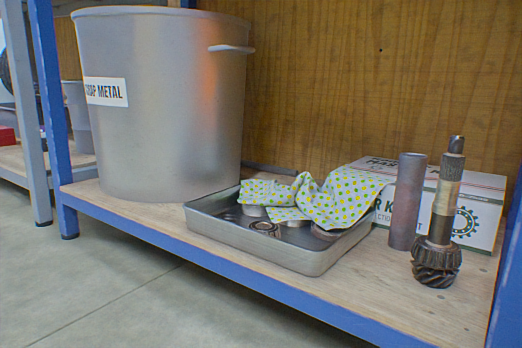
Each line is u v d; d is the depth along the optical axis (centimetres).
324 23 96.7
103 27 73.1
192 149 81.8
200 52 76.0
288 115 109.5
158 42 72.5
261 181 85.3
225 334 64.9
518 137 76.7
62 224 98.5
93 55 76.8
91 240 99.6
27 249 93.8
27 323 66.5
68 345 61.5
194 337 64.0
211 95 80.4
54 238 100.3
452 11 78.9
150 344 62.1
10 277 81.1
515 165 78.0
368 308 47.4
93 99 81.4
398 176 61.4
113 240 99.9
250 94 116.4
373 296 50.1
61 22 174.9
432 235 51.6
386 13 87.0
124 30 71.9
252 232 58.3
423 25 82.9
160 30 71.9
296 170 107.1
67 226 98.3
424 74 84.9
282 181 103.1
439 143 86.1
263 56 110.4
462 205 62.8
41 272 83.4
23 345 61.2
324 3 95.6
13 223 109.4
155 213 77.6
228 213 77.8
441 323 44.9
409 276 55.3
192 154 82.1
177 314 70.0
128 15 70.8
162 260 89.9
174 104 77.1
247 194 81.6
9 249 93.6
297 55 103.5
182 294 76.3
